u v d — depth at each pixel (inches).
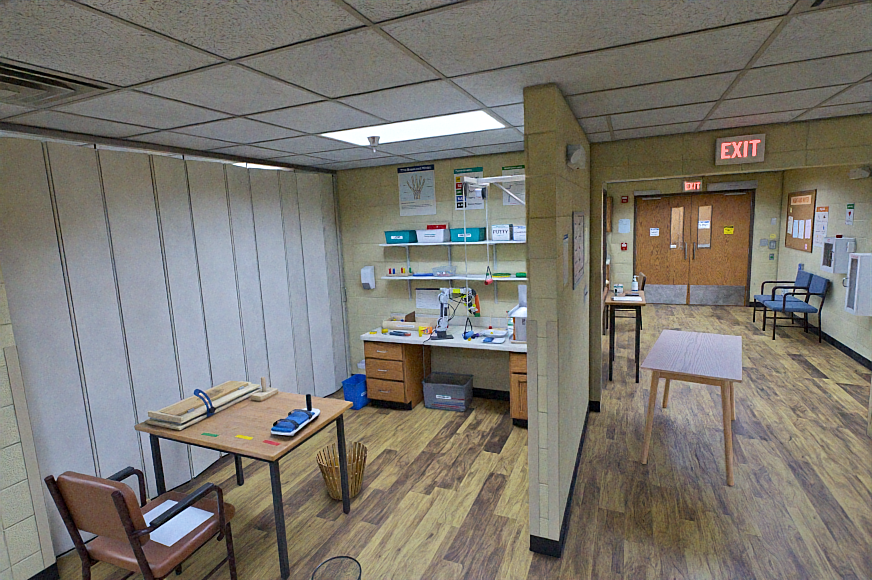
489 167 168.33
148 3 47.46
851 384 179.80
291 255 169.00
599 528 103.98
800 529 100.72
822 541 96.83
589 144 151.24
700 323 287.05
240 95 81.27
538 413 92.62
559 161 88.26
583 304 140.17
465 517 109.97
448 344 158.21
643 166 147.75
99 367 108.27
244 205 149.18
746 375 194.57
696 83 87.02
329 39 58.19
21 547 90.09
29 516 91.22
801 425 148.21
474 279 166.52
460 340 159.81
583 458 134.18
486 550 98.69
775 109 113.38
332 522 110.37
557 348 88.89
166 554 76.08
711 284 336.09
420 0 49.45
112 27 52.49
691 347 141.05
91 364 106.30
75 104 82.11
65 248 100.72
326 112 96.06
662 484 119.64
